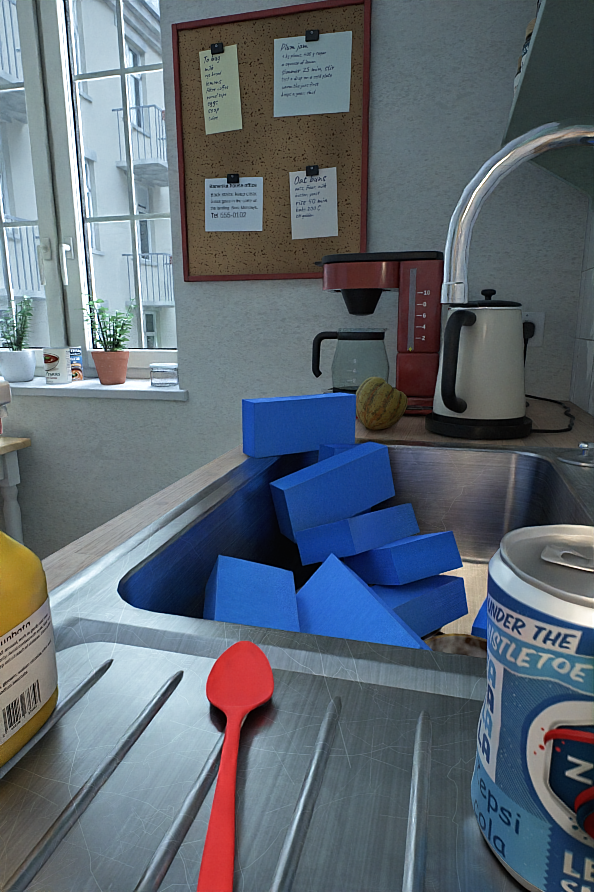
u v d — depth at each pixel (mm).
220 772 230
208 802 228
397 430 991
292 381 1523
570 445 864
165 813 223
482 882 195
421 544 610
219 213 1463
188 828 216
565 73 825
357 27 1291
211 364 1573
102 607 373
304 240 1423
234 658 309
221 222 1467
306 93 1348
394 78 1305
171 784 237
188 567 519
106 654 331
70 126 1809
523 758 184
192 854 206
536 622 171
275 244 1444
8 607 239
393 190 1357
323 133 1358
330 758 251
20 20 1759
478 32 1244
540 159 1143
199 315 1552
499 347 894
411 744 259
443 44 1266
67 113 1791
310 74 1336
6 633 238
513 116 996
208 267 1503
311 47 1324
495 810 196
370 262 1095
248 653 313
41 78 1793
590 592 172
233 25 1359
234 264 1483
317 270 1431
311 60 1329
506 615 182
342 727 270
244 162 1420
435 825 218
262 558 719
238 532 641
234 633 341
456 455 839
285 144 1386
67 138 1802
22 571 250
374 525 678
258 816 222
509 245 1318
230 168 1433
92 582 409
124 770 245
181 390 1597
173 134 1464
